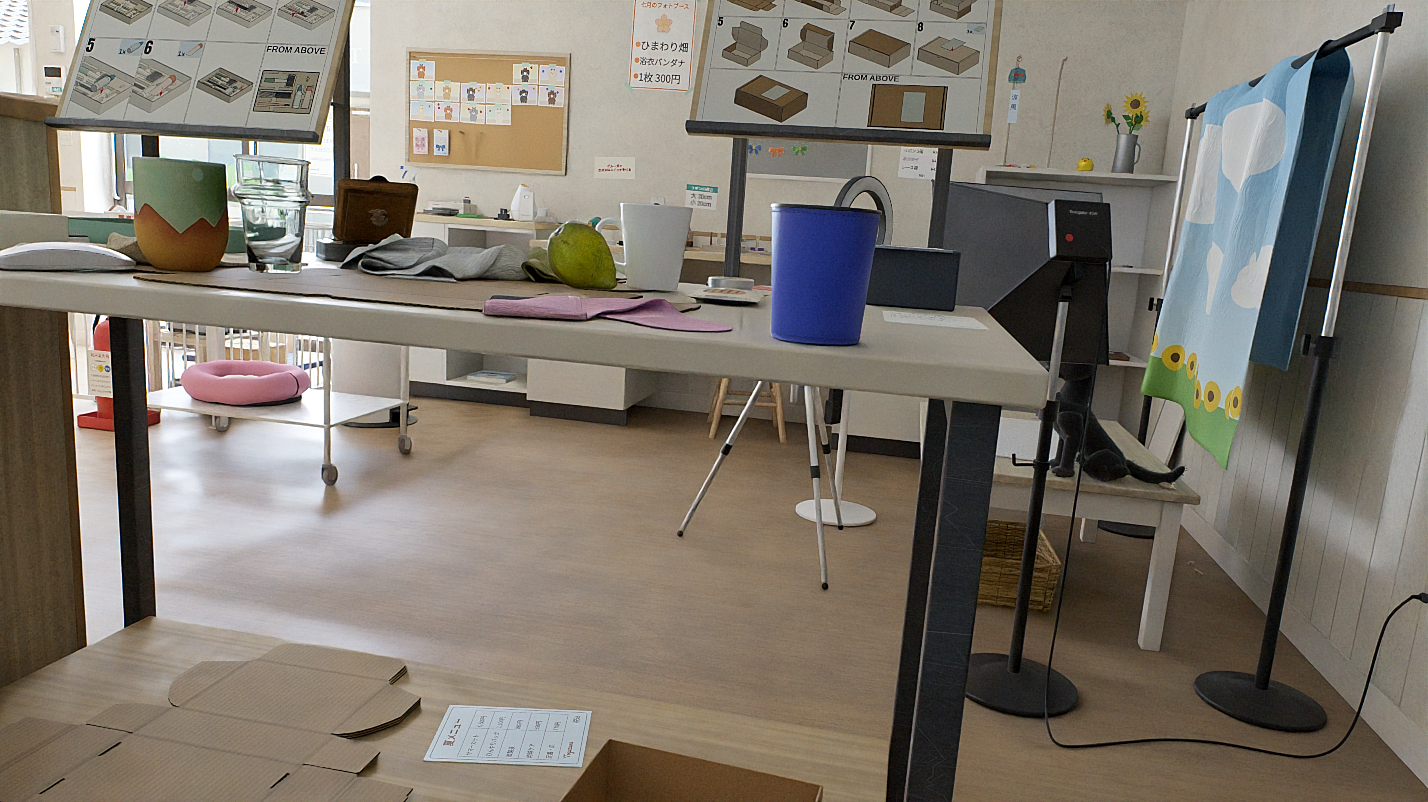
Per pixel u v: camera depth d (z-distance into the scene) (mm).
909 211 4241
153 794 1134
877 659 2023
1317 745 1788
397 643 1942
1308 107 2119
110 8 1423
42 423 1488
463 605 2152
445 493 2990
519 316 761
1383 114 2101
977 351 752
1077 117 4036
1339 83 2038
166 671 1444
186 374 3155
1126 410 4063
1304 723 1841
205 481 2941
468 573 2344
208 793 1144
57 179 1470
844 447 3010
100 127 1366
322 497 2864
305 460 3257
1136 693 1949
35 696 1349
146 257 943
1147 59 3945
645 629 2092
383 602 2138
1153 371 2676
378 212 1282
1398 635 1816
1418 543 1781
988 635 2189
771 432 4240
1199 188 2532
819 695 1847
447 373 4414
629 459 3581
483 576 2331
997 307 1840
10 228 1007
